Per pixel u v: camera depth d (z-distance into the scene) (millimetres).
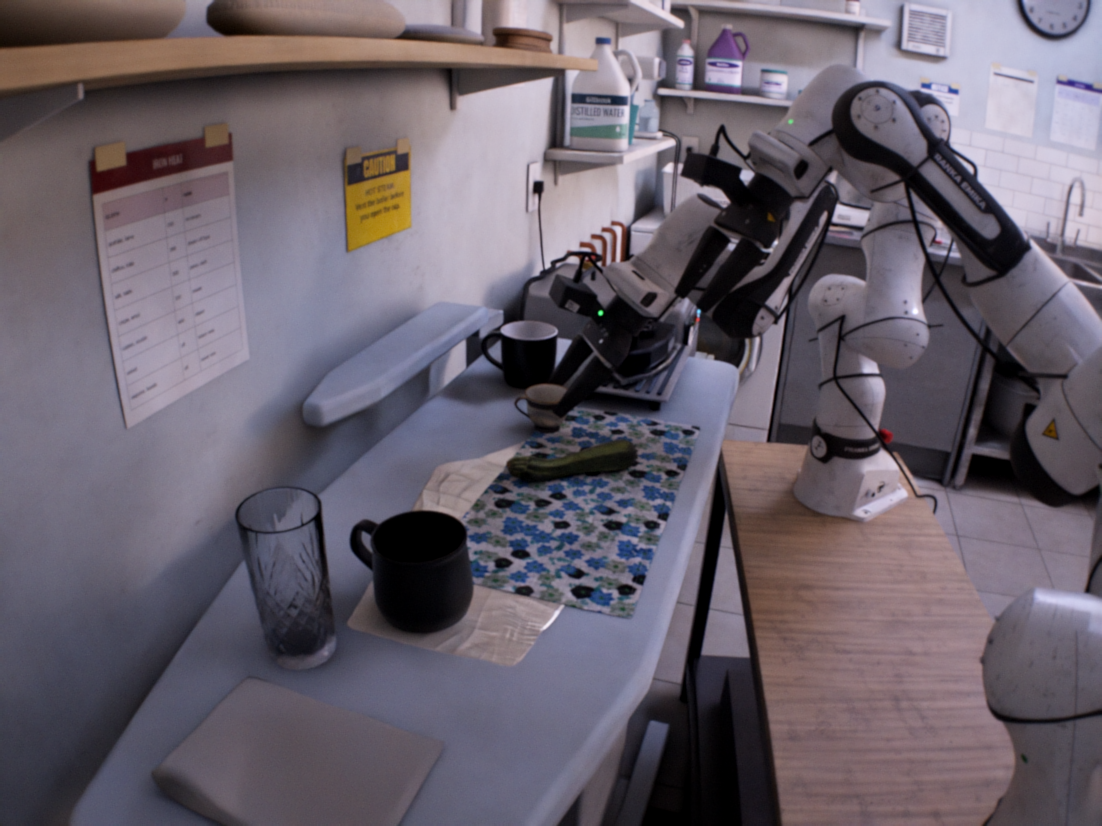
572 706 629
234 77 782
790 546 1201
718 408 1196
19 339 581
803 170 831
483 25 1266
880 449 1280
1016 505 2695
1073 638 429
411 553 764
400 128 1170
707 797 1385
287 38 520
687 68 2881
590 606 751
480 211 1537
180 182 741
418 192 1271
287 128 900
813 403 2872
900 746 813
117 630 750
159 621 819
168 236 743
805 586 1105
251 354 926
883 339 1100
